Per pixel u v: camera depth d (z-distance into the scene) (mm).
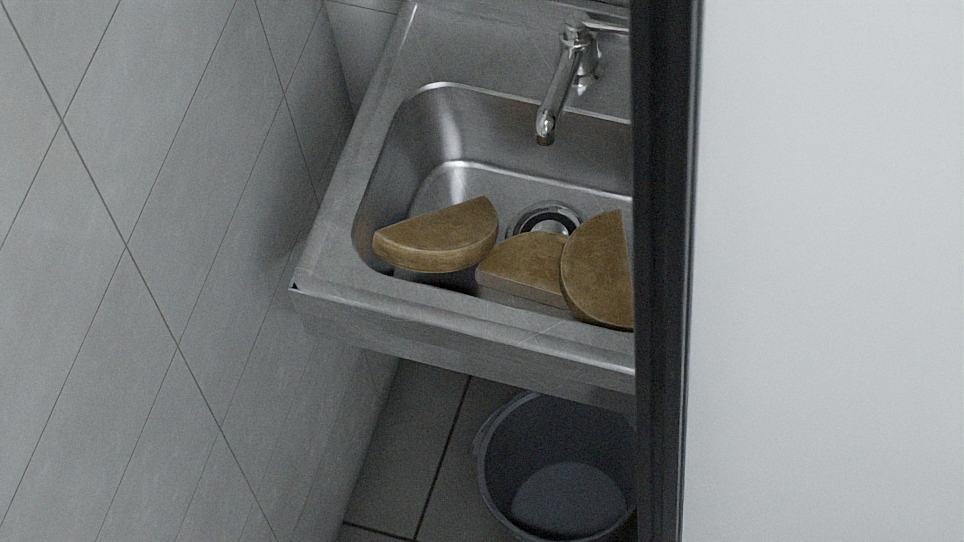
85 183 1506
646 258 1037
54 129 1430
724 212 1029
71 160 1471
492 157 1927
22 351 1465
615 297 1793
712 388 1235
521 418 2428
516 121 1862
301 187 2044
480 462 2366
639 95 894
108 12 1474
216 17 1694
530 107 1836
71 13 1412
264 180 1921
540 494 2538
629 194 1904
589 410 2429
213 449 1961
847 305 1083
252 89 1826
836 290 1071
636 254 1036
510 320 1715
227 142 1793
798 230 1024
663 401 1203
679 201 972
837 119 919
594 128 1832
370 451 2594
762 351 1166
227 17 1719
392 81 1852
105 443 1672
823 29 859
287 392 2168
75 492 1632
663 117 918
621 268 1809
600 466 2537
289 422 2203
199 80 1689
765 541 1455
